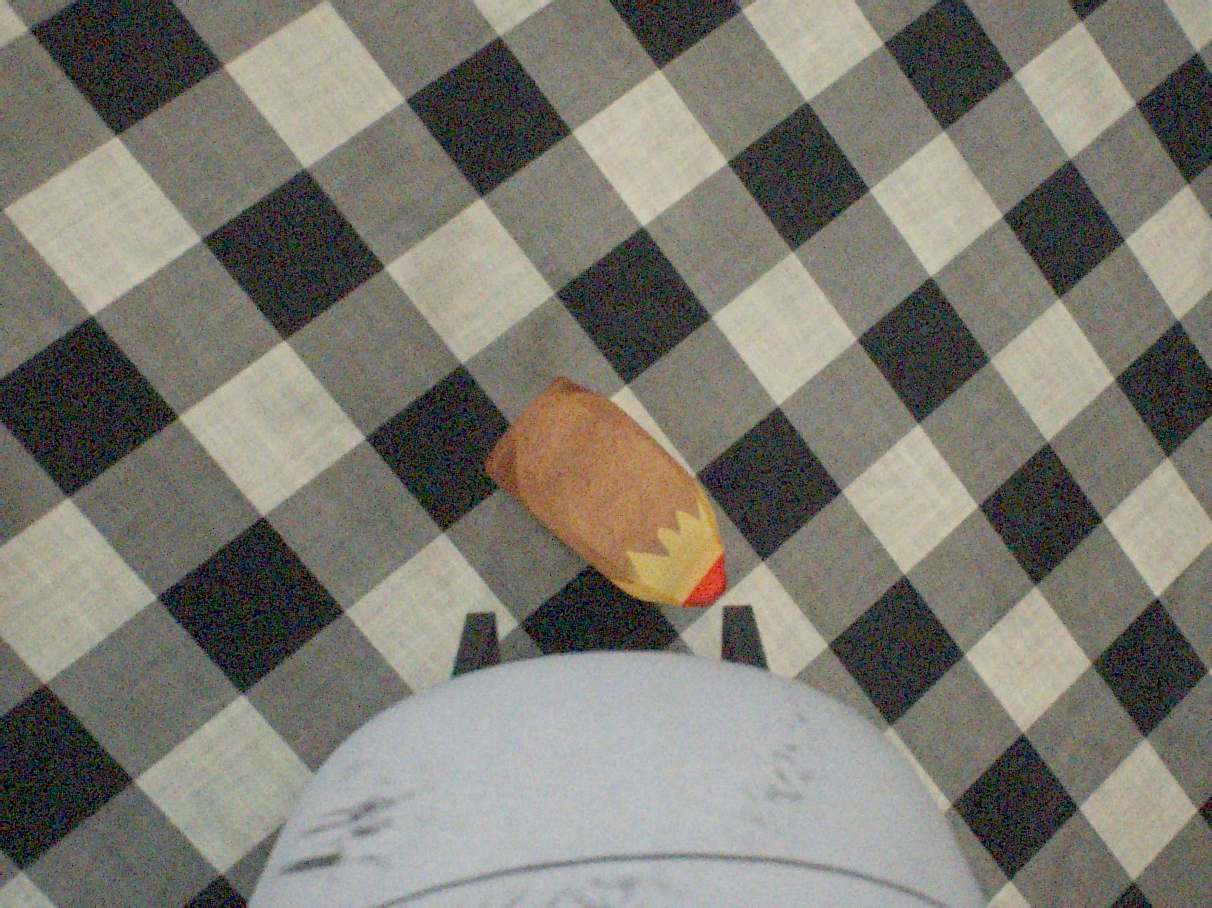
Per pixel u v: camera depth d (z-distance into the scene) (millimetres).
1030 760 213
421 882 64
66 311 169
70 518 169
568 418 143
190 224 174
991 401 213
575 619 190
